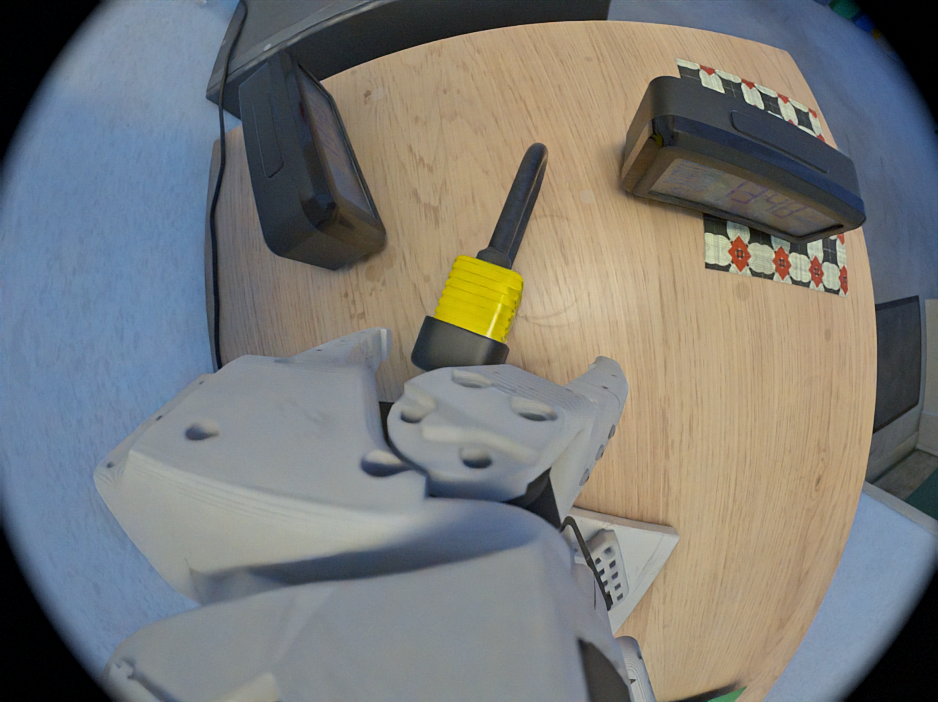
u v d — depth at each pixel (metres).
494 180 0.197
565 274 0.194
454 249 0.203
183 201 0.210
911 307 0.634
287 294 0.222
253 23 0.189
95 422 0.119
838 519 0.164
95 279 0.127
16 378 0.059
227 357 0.235
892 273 0.663
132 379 0.158
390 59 0.201
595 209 0.189
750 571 0.181
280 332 0.225
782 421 0.175
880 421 0.704
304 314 0.221
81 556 0.074
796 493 0.174
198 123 0.210
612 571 0.168
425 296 0.207
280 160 0.134
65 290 0.101
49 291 0.087
